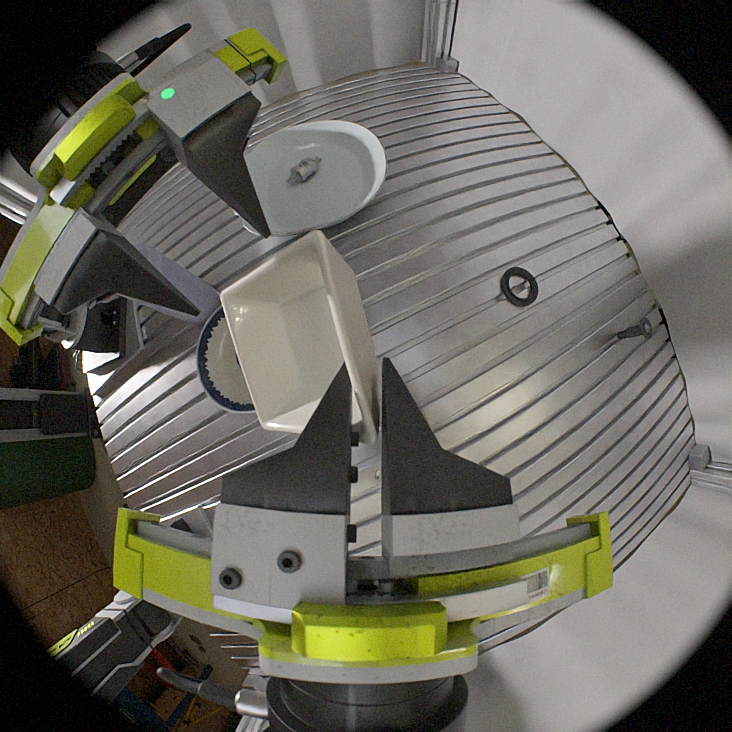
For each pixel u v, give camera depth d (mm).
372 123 365
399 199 346
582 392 320
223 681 925
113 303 336
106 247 65
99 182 61
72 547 836
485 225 348
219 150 76
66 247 53
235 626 52
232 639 298
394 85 379
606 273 320
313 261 97
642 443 293
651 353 304
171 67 192
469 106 365
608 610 212
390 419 88
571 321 318
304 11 191
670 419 291
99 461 1106
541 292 324
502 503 68
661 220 230
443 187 345
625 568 260
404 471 74
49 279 52
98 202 62
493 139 351
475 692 204
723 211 110
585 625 216
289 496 68
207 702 808
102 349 328
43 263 52
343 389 96
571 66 172
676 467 280
